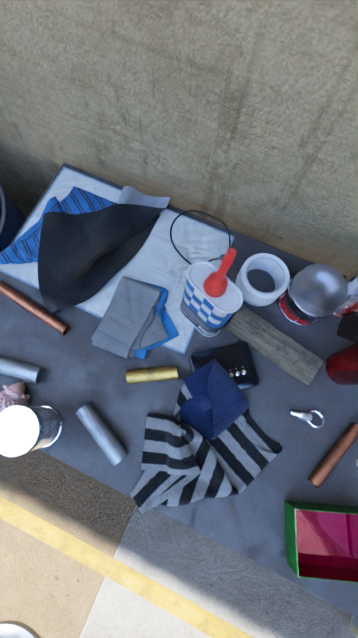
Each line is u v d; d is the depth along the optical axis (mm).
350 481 549
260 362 604
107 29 479
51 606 1012
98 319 625
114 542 1060
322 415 578
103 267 652
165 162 679
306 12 365
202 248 667
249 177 615
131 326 603
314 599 1023
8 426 466
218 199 713
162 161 680
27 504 1089
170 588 1026
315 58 399
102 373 596
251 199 667
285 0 364
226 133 548
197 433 546
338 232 644
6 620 1000
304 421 575
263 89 457
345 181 533
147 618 1005
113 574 1034
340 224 623
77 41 518
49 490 1101
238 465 550
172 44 457
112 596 1020
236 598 1021
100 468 552
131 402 582
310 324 623
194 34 433
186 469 525
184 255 663
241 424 569
